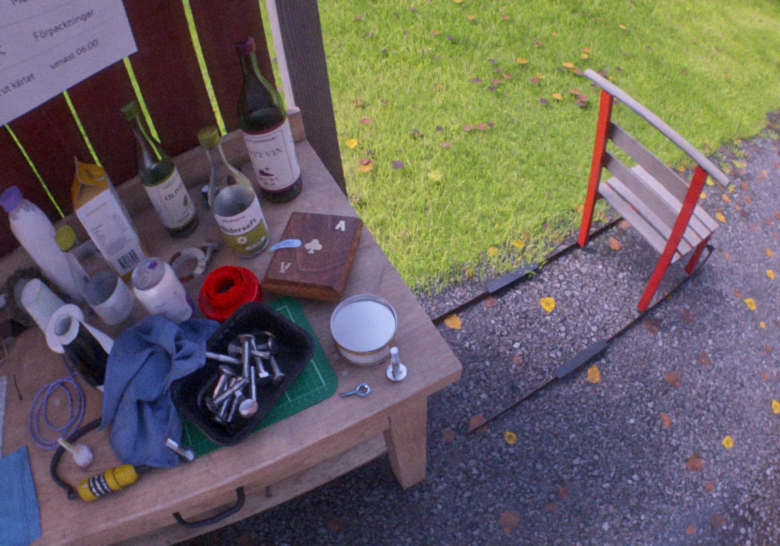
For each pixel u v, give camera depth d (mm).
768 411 1274
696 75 2660
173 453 512
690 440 1267
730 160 2097
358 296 635
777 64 3022
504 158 1993
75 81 565
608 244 1754
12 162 581
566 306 1597
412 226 1831
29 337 648
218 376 609
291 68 816
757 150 2179
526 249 1724
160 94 690
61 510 473
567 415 1365
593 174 1391
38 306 573
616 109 2279
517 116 2249
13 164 585
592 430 1329
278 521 1199
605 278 1660
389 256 1690
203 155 808
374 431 738
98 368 520
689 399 1354
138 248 688
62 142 627
